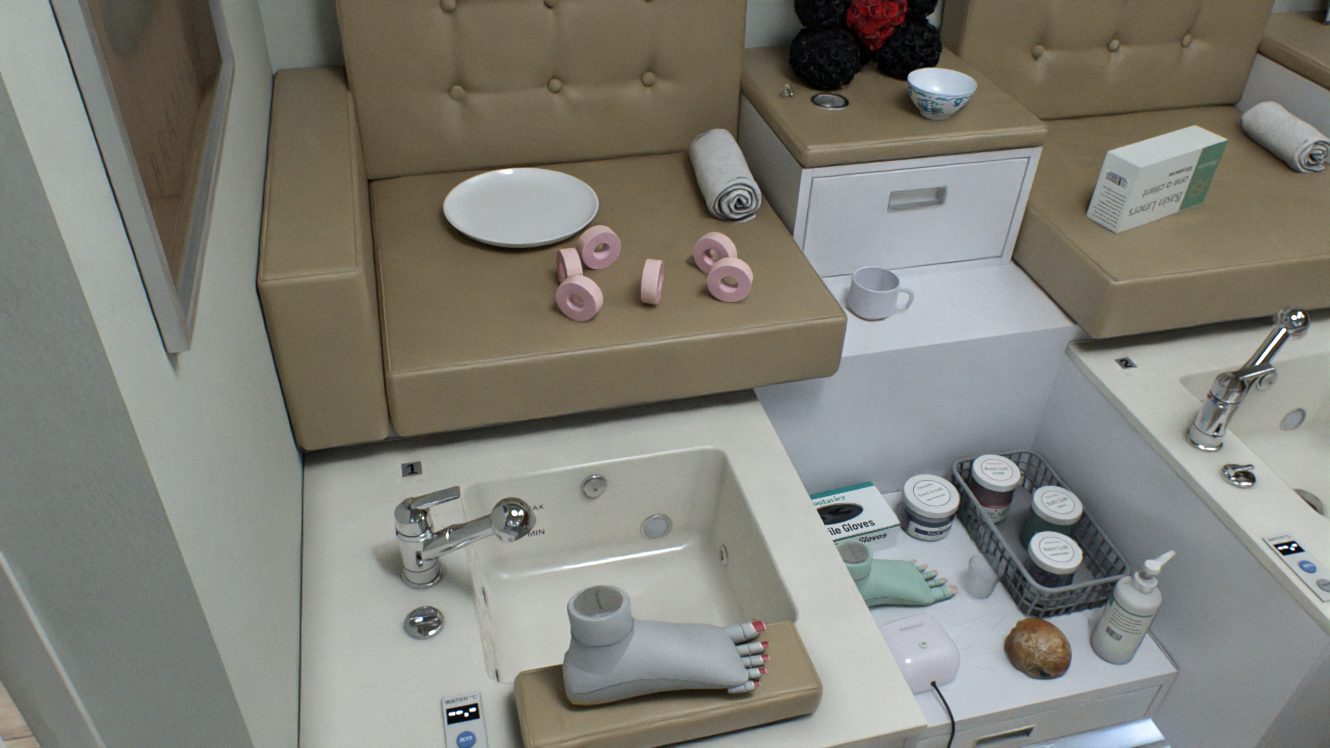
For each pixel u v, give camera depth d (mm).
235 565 979
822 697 1253
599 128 1944
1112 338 1872
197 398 914
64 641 815
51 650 813
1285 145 2047
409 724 1207
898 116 1815
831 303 1627
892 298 1791
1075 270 1798
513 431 1622
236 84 1403
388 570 1390
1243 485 1567
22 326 645
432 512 1478
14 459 702
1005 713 1617
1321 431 1956
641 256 1717
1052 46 2104
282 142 1620
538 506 1582
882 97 1882
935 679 1620
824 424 1826
